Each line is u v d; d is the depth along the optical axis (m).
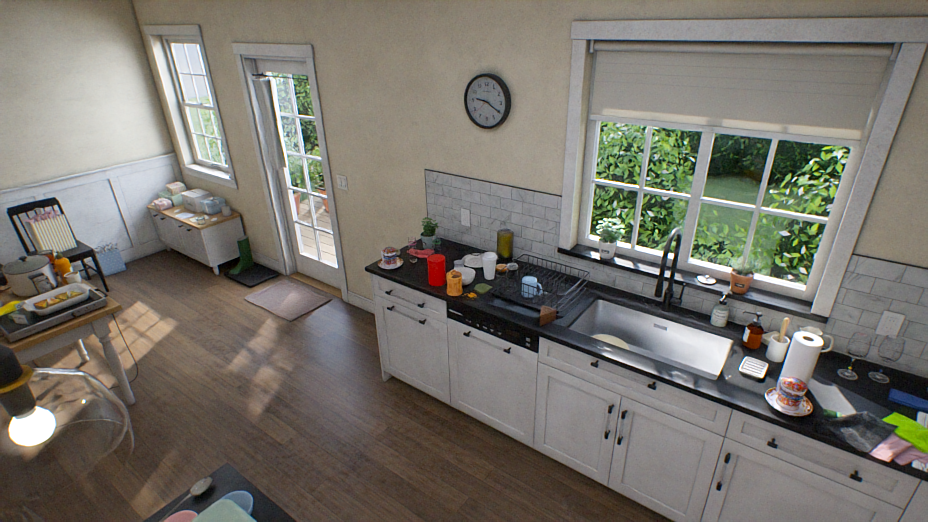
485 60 2.836
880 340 2.184
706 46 2.199
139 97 5.197
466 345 2.934
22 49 4.396
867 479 1.857
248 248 5.174
